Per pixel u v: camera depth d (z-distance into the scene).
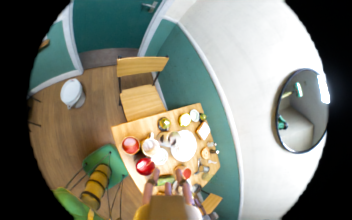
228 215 0.575
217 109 0.667
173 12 0.563
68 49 0.271
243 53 0.396
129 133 0.386
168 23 0.705
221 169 0.711
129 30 0.655
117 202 0.514
